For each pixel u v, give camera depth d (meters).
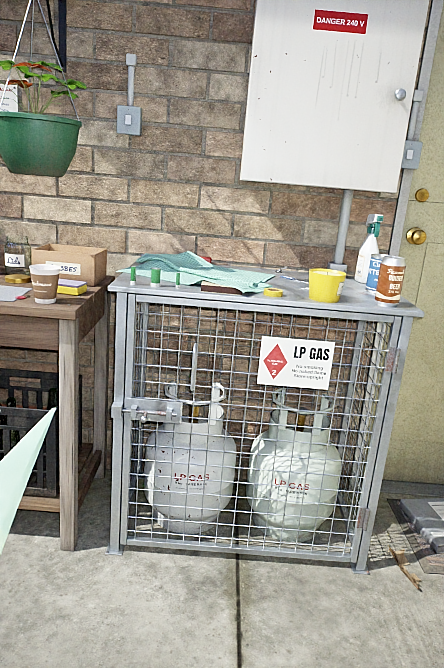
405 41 1.504
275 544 1.751
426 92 1.685
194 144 1.742
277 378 1.482
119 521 1.621
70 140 1.473
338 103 1.552
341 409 2.006
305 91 1.544
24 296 1.475
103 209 1.807
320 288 1.401
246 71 1.682
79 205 1.802
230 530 1.800
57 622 1.385
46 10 1.636
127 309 1.445
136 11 1.634
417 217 1.873
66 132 1.449
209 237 1.832
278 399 1.827
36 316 1.398
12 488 0.112
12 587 1.484
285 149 1.590
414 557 1.746
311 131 1.575
